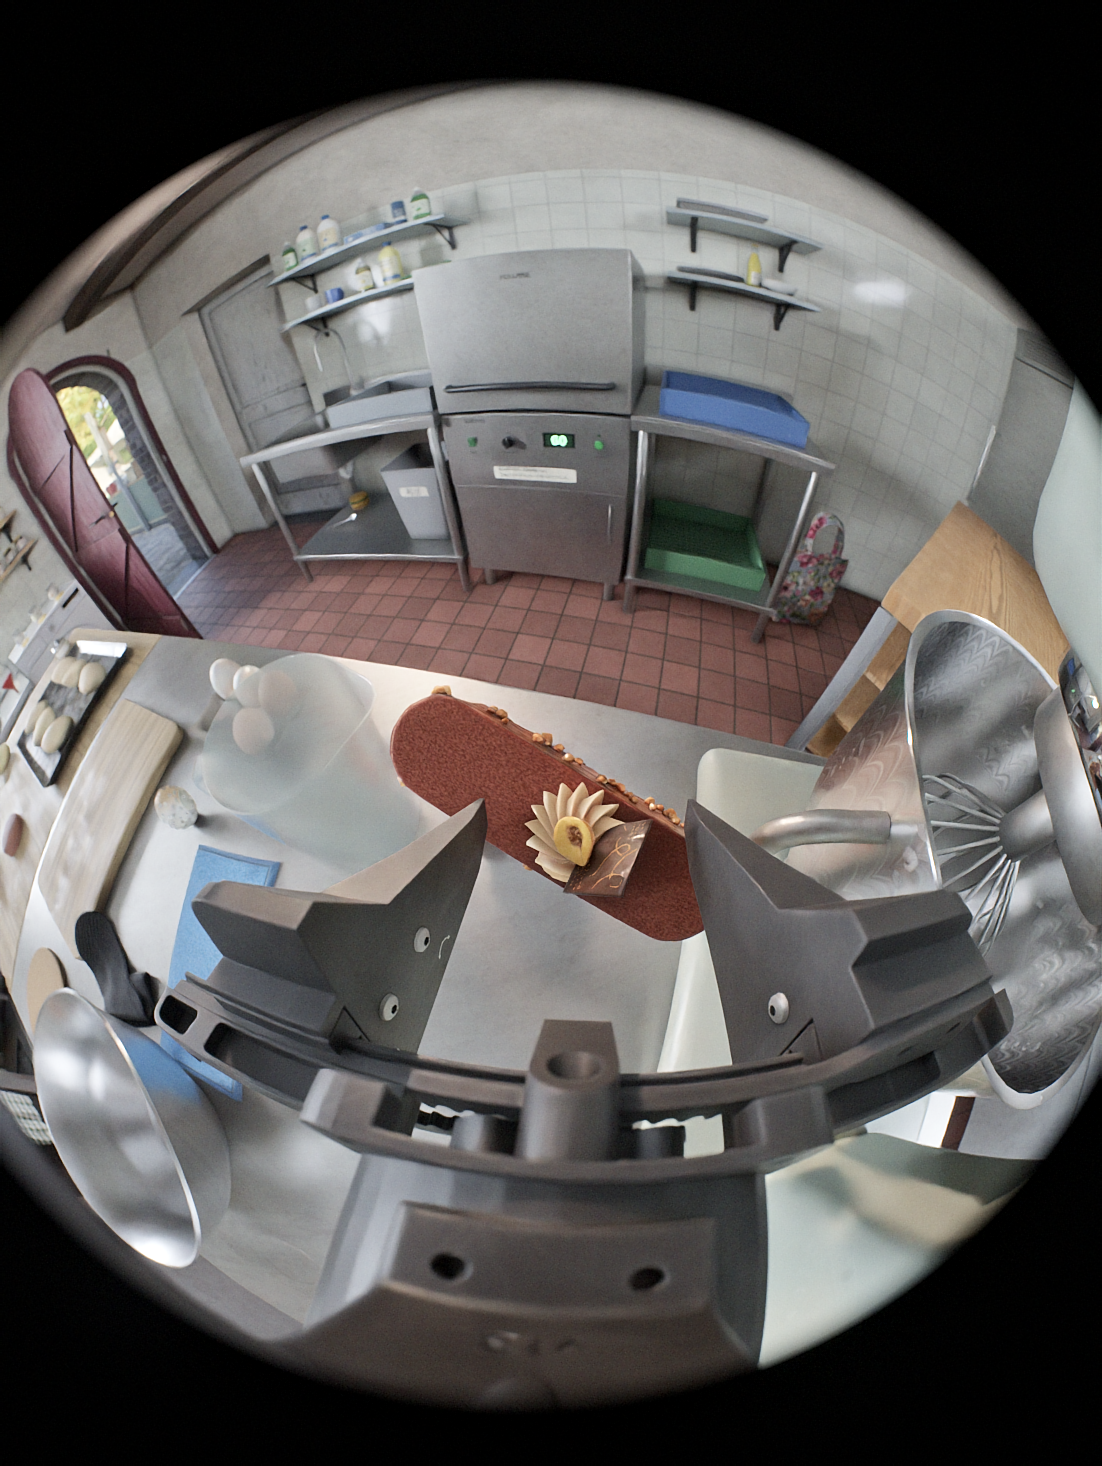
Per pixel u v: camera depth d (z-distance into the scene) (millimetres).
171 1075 168
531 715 393
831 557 1338
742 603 1444
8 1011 599
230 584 2302
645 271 830
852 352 753
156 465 1797
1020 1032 57
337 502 2570
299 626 1909
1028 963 85
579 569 1613
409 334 1298
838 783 147
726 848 87
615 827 117
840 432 1110
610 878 102
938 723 180
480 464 1300
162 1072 160
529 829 131
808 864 153
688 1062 197
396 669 440
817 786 175
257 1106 216
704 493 1707
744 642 1593
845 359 801
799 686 1456
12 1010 614
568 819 115
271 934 52
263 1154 189
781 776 289
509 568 1716
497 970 281
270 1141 198
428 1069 54
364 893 77
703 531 1695
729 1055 194
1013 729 131
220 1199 112
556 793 129
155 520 3731
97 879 312
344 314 1180
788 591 1495
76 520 1120
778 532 1709
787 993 56
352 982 62
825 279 516
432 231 760
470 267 634
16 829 362
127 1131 145
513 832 132
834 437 1147
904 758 97
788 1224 69
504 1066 242
